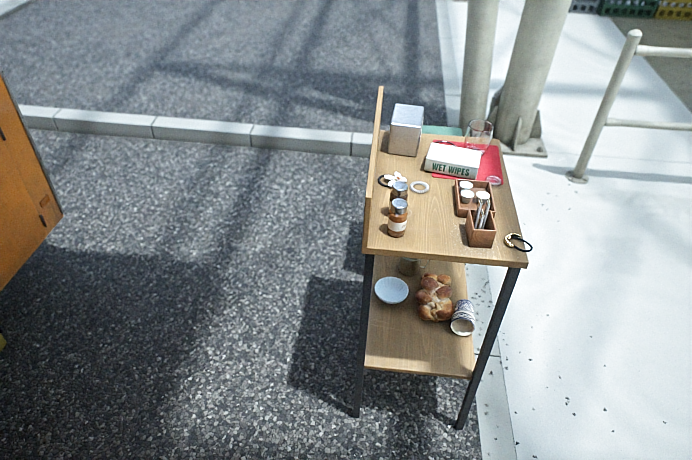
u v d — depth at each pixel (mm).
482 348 1532
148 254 2470
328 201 2836
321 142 3155
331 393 1929
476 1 2779
